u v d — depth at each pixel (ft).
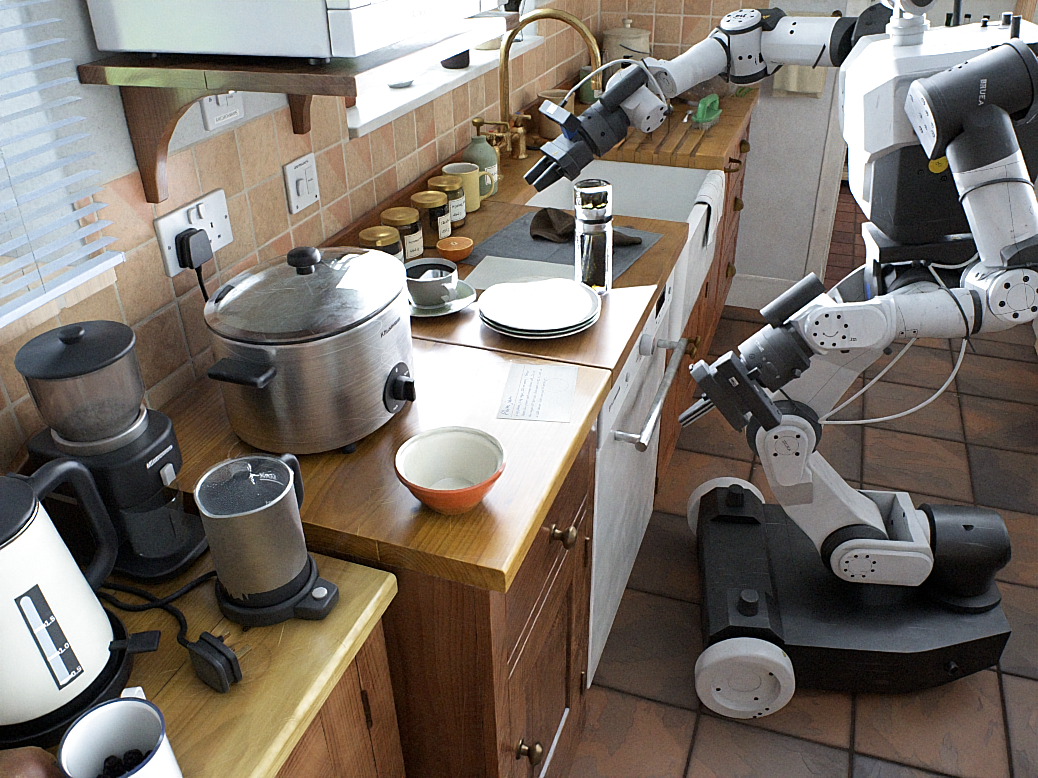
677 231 5.801
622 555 5.908
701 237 6.635
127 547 3.202
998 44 3.931
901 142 4.088
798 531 6.513
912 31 4.138
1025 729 5.547
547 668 4.265
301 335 3.271
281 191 4.614
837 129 9.636
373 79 2.947
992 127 3.587
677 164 7.499
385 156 5.644
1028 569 6.856
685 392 8.026
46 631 2.423
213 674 2.628
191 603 3.028
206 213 3.984
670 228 5.852
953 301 3.872
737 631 5.552
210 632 2.911
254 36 2.955
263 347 3.281
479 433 3.404
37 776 2.250
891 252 4.633
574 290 4.784
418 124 6.018
